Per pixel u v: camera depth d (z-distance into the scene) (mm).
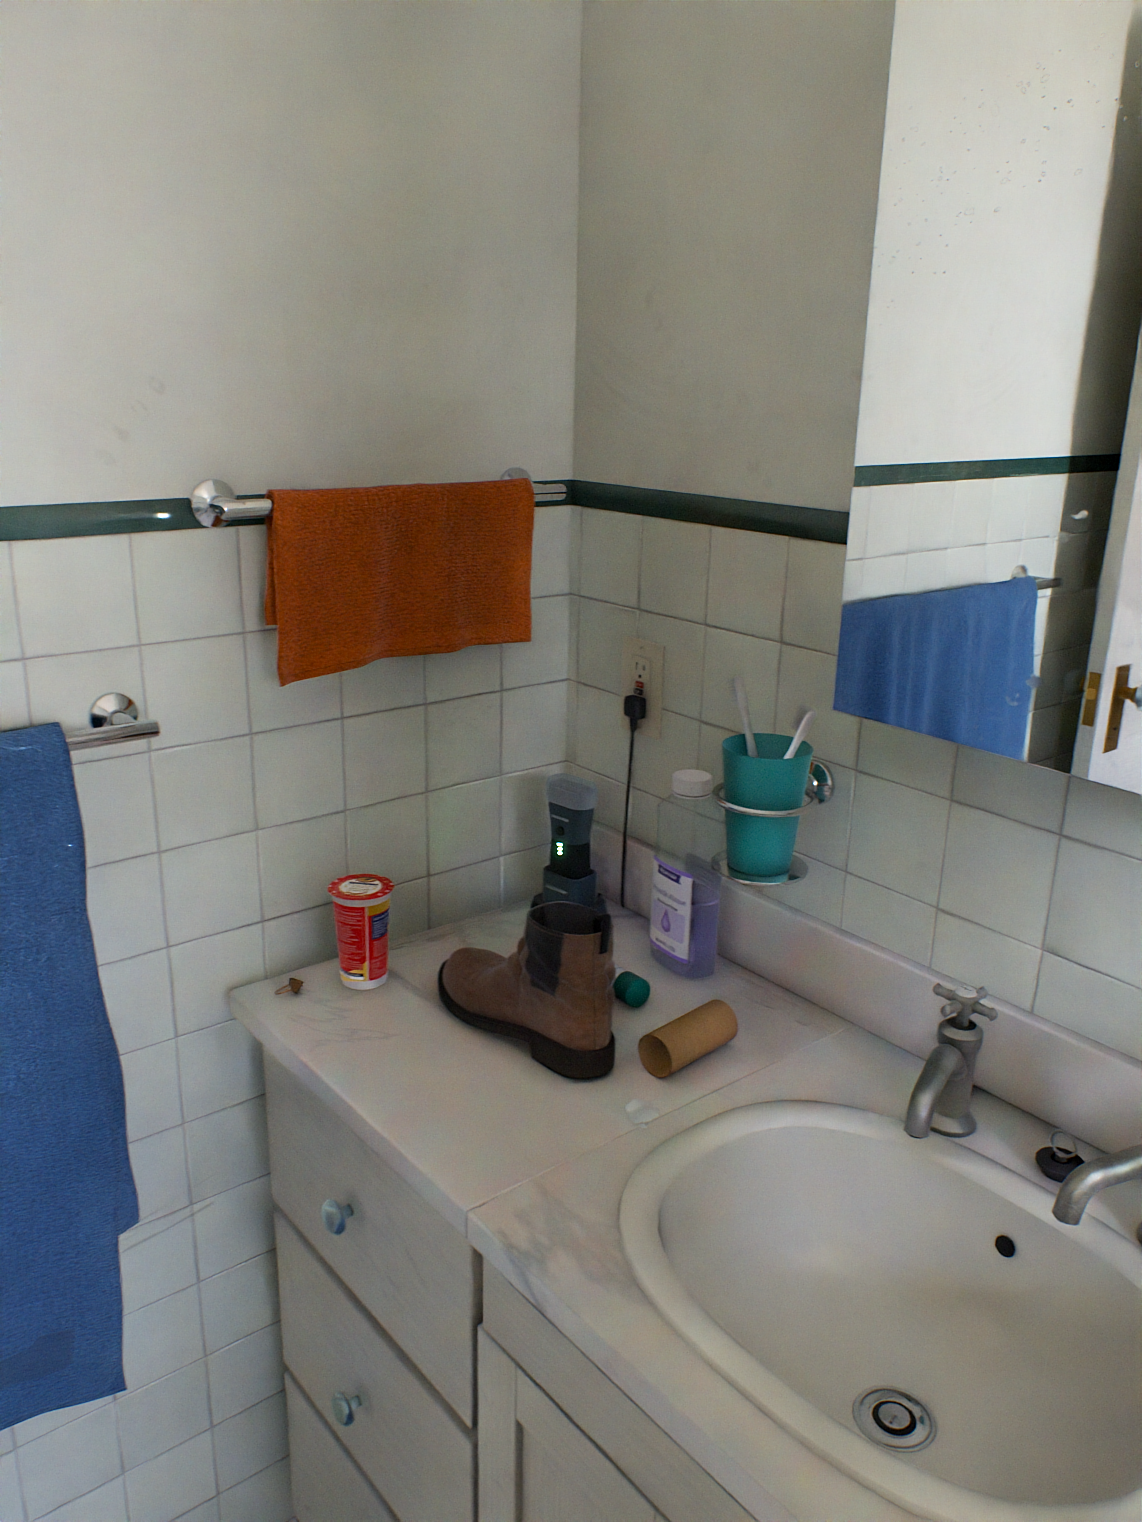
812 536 1195
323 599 1213
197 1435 1491
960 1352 998
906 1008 1185
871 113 1068
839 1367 987
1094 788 1011
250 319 1184
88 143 1056
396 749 1413
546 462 1449
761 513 1243
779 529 1227
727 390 1258
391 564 1259
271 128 1150
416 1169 1014
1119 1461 884
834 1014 1264
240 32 1110
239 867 1324
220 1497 1538
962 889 1132
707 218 1237
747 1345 1004
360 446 1292
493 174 1308
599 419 1421
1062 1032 1060
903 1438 921
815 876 1274
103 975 1257
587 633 1501
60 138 1042
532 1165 1014
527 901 1522
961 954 1146
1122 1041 1032
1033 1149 1047
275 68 1138
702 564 1323
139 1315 1392
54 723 1093
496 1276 979
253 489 1230
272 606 1209
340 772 1374
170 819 1260
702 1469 769
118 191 1081
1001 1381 970
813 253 1143
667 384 1324
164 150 1096
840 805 1231
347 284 1237
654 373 1337
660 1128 1067
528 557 1352
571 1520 970
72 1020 1147
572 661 1534
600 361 1402
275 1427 1566
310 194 1189
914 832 1164
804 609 1221
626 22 1276
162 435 1160
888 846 1191
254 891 1344
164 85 1082
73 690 1163
